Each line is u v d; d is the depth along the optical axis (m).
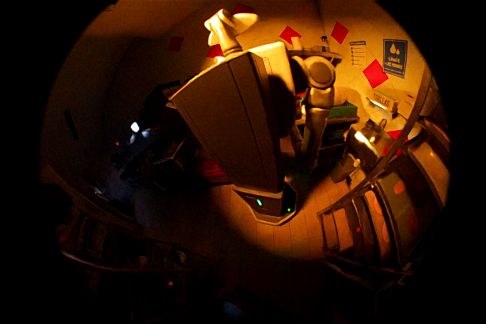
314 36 0.324
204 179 1.435
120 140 1.409
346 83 0.476
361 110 0.443
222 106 0.148
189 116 0.189
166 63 0.589
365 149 0.368
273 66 0.143
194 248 0.917
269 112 0.147
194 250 0.893
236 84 0.111
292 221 0.907
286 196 0.921
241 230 1.017
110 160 1.860
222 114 0.161
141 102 0.892
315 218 0.814
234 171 0.324
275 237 0.844
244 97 0.125
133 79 0.546
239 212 1.200
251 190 0.413
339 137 0.809
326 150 1.044
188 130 1.433
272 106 0.170
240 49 0.166
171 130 1.405
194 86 0.125
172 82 0.708
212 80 0.112
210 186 1.660
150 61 0.473
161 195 1.911
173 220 1.328
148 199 1.984
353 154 0.727
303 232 0.766
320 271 0.348
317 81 0.155
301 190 1.122
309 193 1.050
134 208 1.916
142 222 1.406
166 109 1.102
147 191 2.296
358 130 0.417
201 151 1.461
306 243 0.662
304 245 0.655
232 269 0.655
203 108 0.161
